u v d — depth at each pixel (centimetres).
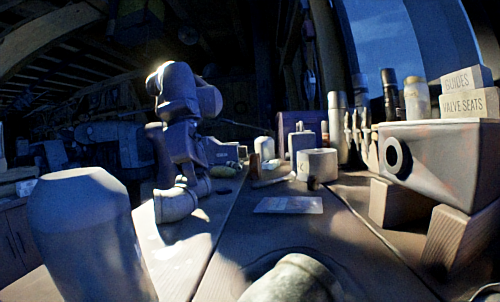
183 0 201.6
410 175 16.1
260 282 9.5
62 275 5.7
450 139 10.1
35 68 292.1
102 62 436.6
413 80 33.1
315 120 84.0
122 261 8.6
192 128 38.6
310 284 8.5
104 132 250.9
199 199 40.9
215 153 81.2
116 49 298.2
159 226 27.2
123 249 9.0
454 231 8.1
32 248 49.8
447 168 10.5
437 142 11.8
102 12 156.9
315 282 8.6
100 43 251.5
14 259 33.6
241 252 20.3
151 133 100.7
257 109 385.9
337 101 59.4
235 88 386.5
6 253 29.5
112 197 9.1
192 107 40.4
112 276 7.7
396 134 18.6
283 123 86.0
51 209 6.0
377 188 22.0
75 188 7.5
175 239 23.4
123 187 11.2
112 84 576.4
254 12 187.2
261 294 8.2
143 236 23.6
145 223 28.0
